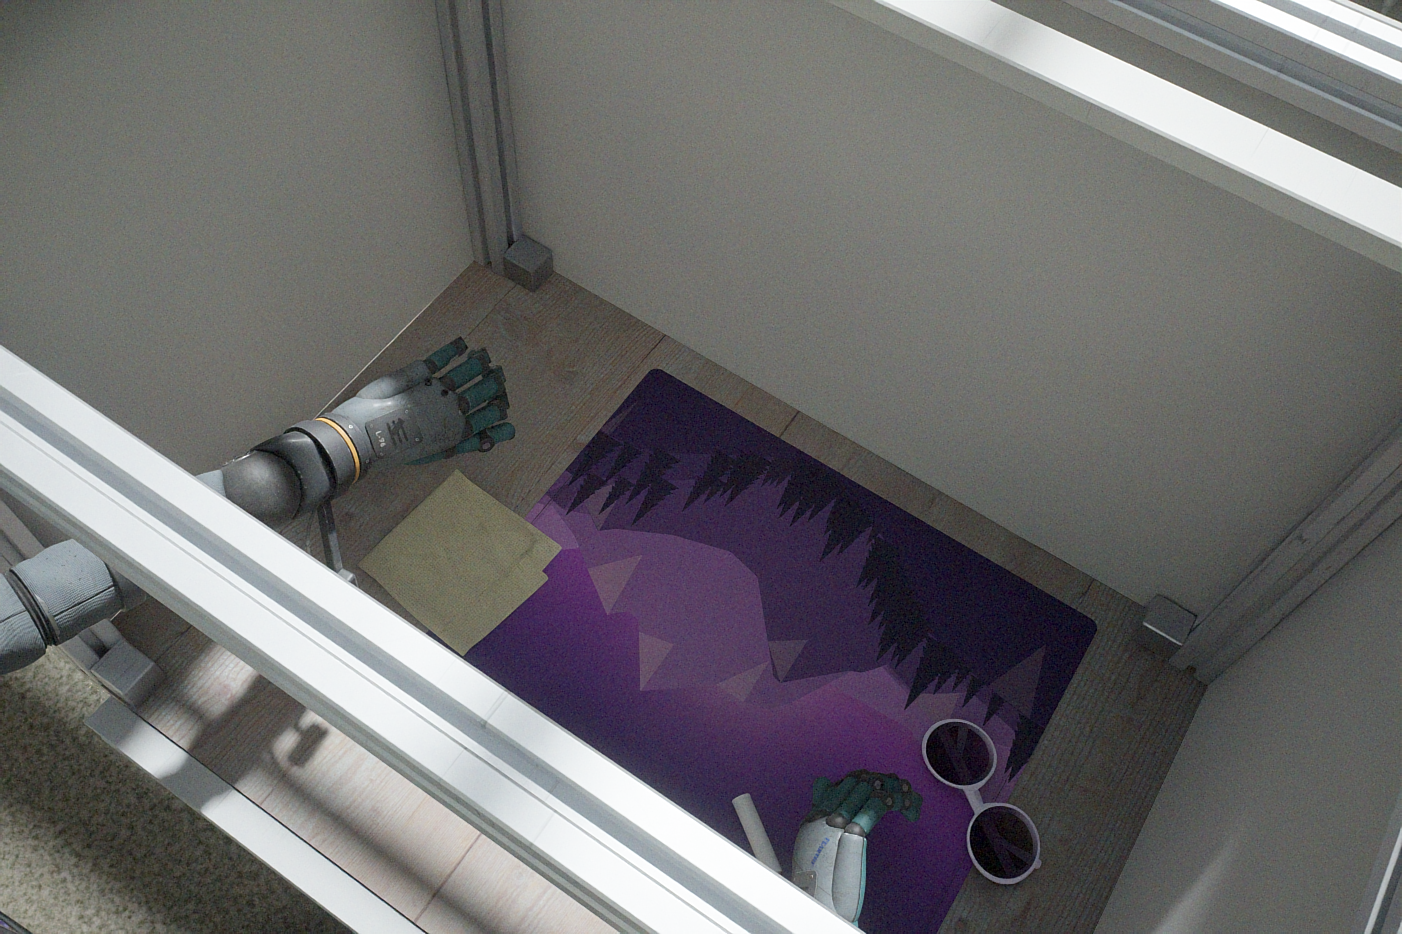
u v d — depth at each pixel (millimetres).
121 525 470
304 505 947
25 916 1694
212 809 1031
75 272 862
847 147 956
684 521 1187
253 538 471
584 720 1081
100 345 919
